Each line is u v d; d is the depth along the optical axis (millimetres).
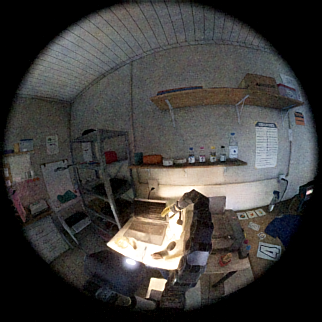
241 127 613
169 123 808
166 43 601
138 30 402
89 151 1148
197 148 765
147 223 732
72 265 413
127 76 865
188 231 462
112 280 52
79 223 1065
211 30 344
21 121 441
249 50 364
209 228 188
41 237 345
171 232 570
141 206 795
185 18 269
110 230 855
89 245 869
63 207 809
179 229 574
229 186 709
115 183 882
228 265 238
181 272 117
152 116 846
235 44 400
